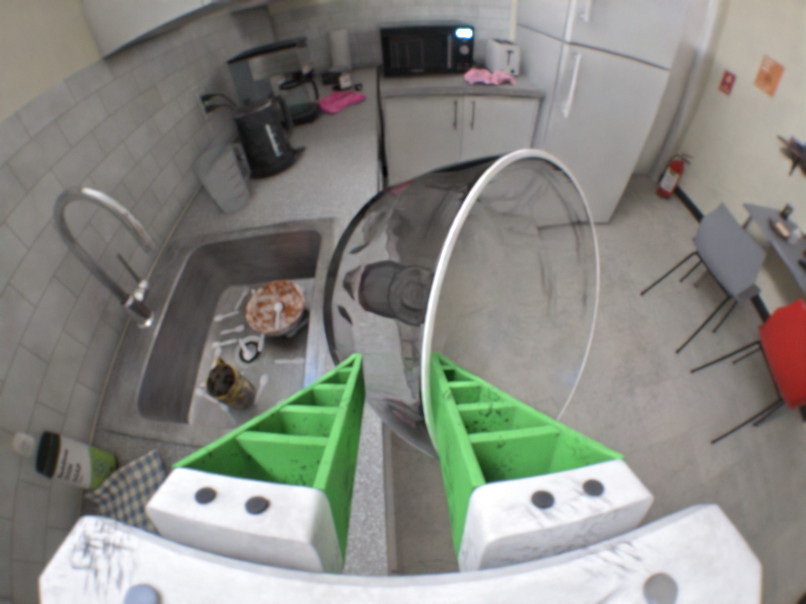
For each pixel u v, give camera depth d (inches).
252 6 38.91
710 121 59.97
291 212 29.69
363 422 17.48
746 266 32.89
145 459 15.48
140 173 24.24
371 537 13.57
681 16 27.71
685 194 81.06
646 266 67.26
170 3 13.86
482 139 62.24
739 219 58.40
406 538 39.73
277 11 51.43
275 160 33.51
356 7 53.05
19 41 6.37
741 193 55.52
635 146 54.79
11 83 7.40
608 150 56.71
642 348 54.35
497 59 53.04
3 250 10.01
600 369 53.08
